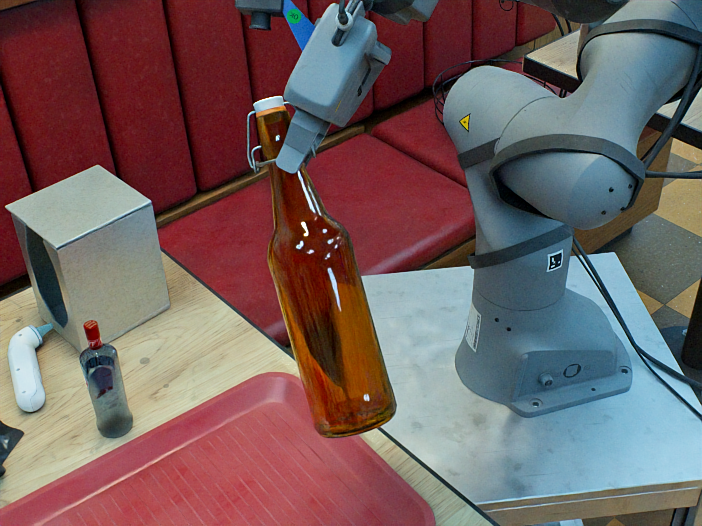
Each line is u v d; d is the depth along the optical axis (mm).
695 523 1165
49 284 1240
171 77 1814
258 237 1874
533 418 1188
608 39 1028
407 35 2184
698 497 1137
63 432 1103
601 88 996
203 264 1811
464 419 1189
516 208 1056
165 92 1818
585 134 969
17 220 1149
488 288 1138
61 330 1218
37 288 1212
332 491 1026
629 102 1001
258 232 1887
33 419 1119
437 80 2313
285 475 1044
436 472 1125
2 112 1624
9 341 1224
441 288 1387
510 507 1101
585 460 1136
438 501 1017
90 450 1081
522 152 984
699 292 2087
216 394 1144
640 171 965
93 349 1024
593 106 986
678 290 2438
